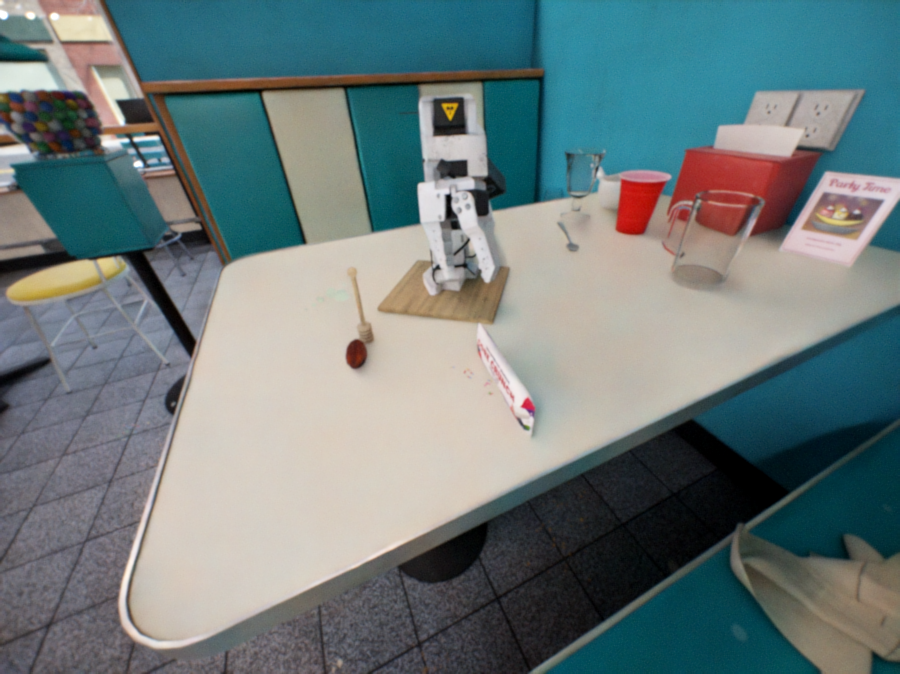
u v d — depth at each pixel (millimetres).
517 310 521
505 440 330
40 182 912
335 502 287
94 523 1028
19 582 907
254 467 318
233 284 637
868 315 471
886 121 610
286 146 1091
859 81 626
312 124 1093
